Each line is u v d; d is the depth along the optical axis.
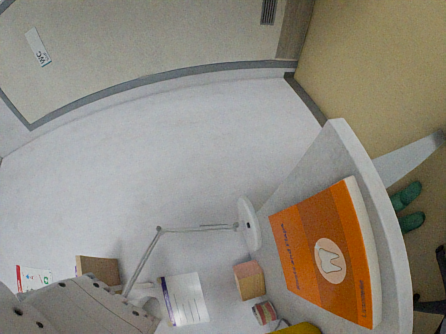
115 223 0.673
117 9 0.511
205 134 0.887
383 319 0.064
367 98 0.597
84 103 0.910
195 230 0.514
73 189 0.745
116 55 0.733
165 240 0.646
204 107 0.983
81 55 0.640
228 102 1.003
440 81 0.177
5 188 0.733
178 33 0.734
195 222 0.681
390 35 0.311
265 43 0.876
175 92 1.060
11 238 0.568
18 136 0.832
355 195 0.112
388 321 0.057
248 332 0.466
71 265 0.564
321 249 0.156
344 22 0.509
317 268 0.164
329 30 0.634
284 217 0.242
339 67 0.700
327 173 0.155
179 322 0.488
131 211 0.700
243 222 0.496
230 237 0.652
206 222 0.681
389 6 0.219
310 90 1.020
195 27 0.724
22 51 0.402
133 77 0.894
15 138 0.826
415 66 0.269
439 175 0.275
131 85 0.936
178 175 0.780
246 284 0.449
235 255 0.618
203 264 0.604
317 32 0.726
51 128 0.953
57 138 0.925
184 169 0.794
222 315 0.506
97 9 0.466
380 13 0.288
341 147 0.129
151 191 0.744
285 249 0.252
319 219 0.157
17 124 0.749
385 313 0.065
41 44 0.450
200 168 0.795
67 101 0.839
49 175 0.786
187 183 0.761
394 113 0.465
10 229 0.594
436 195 0.292
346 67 0.652
